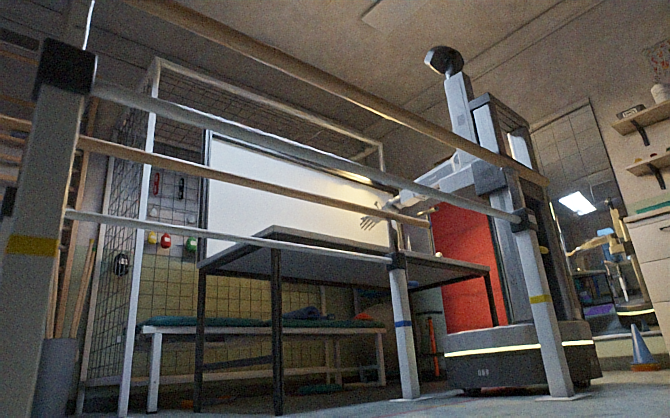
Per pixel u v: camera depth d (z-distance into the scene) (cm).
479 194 189.2
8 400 49.2
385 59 403.1
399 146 484.9
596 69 331.1
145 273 317.9
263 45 95.8
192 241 337.1
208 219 243.5
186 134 351.3
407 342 185.5
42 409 224.5
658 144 290.1
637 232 247.5
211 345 265.7
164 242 323.2
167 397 299.5
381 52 393.7
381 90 447.7
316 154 96.7
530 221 152.5
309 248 169.0
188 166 145.8
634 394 131.5
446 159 429.6
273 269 176.7
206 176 150.6
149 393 220.2
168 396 300.1
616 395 132.7
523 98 375.4
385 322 373.0
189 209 356.8
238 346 297.6
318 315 300.6
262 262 227.1
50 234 57.2
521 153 218.8
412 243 444.5
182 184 359.9
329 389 304.1
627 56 315.3
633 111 289.3
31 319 53.0
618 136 310.4
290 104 456.8
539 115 361.0
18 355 51.1
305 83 428.1
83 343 278.9
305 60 396.7
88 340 277.9
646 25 309.1
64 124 62.8
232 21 347.0
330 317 327.6
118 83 351.8
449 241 399.1
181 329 239.9
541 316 142.7
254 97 308.9
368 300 454.4
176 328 238.4
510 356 160.3
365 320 353.3
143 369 296.5
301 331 290.1
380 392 260.1
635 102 305.7
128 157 134.5
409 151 471.5
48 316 239.6
